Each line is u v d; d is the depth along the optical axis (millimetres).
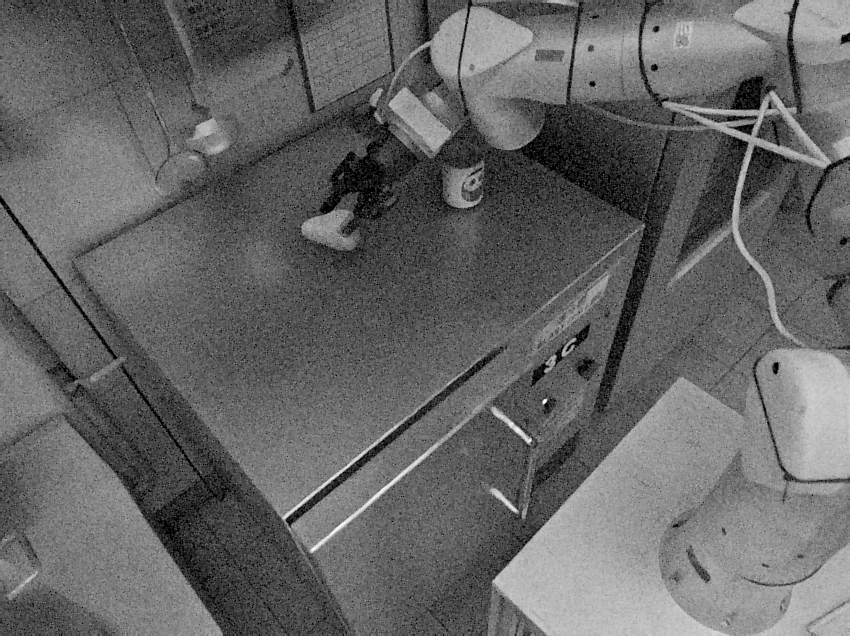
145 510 1522
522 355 986
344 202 1216
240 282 1098
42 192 1064
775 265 2347
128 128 1103
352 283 1086
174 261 1137
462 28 798
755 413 566
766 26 649
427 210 1192
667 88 737
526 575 827
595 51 738
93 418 1326
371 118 944
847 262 589
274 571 1736
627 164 1201
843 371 500
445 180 1147
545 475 1680
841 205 609
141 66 950
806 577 673
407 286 1077
